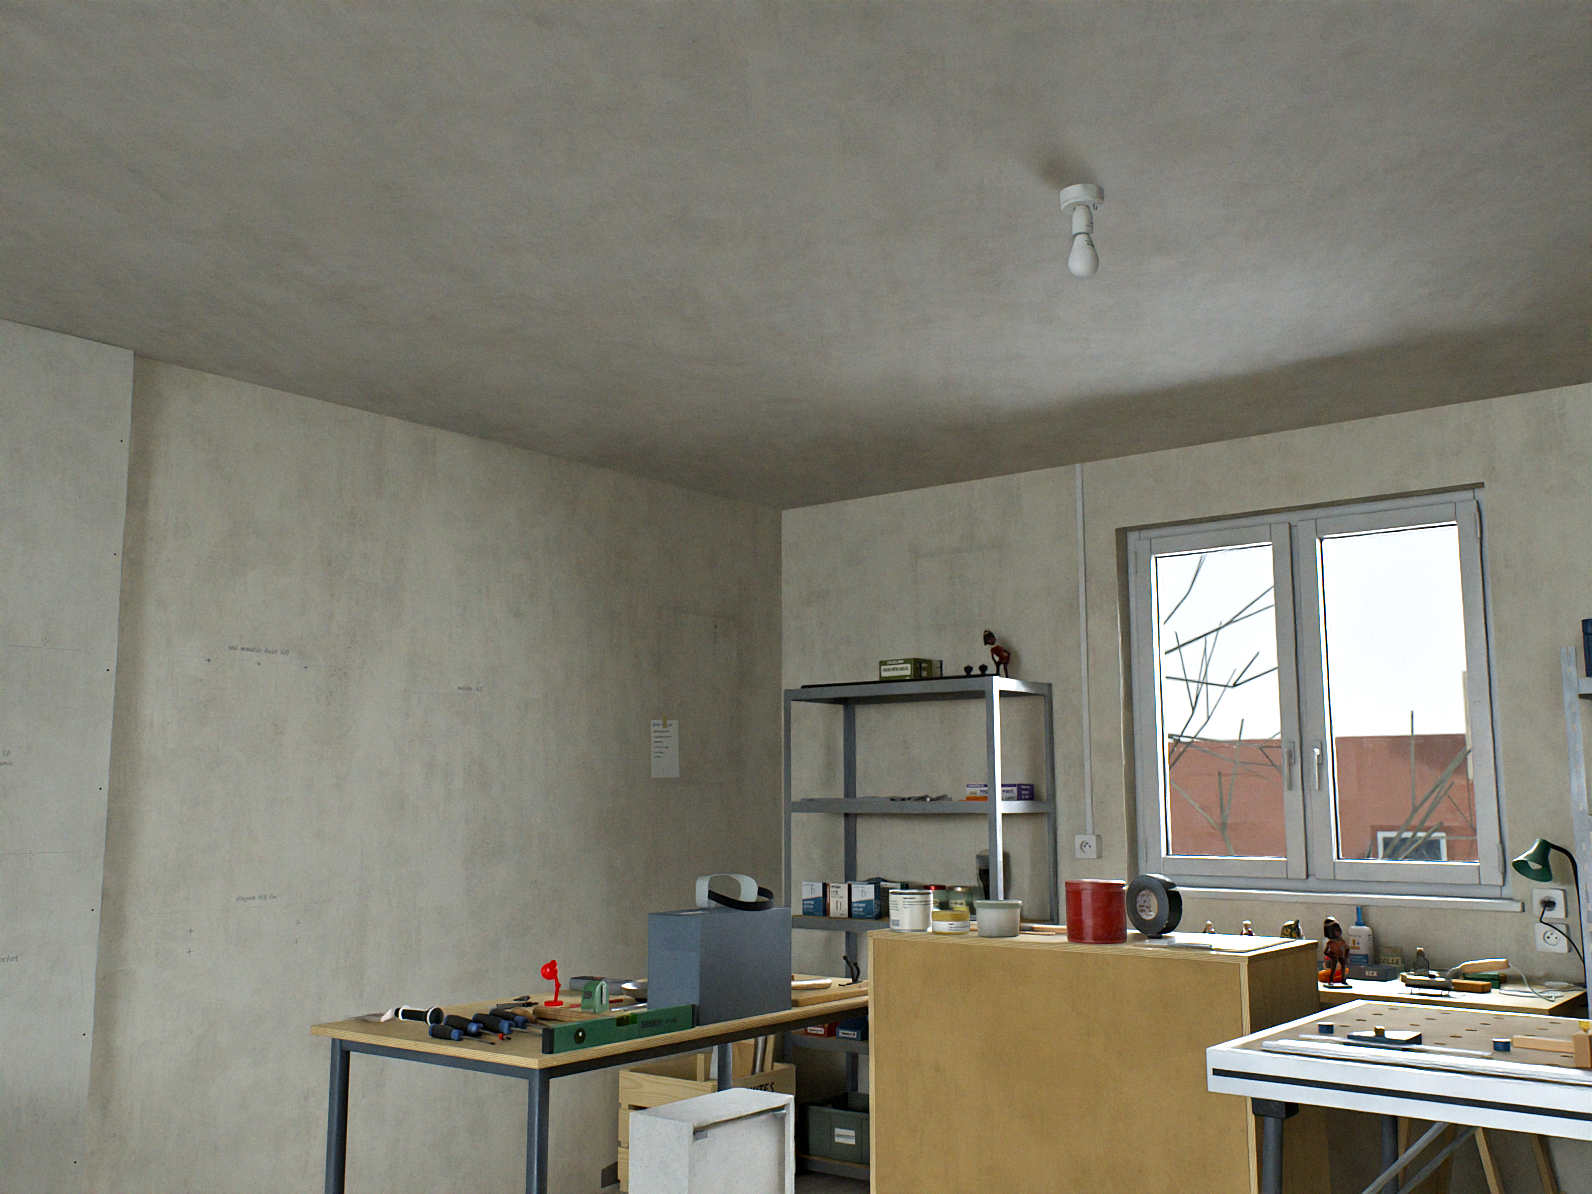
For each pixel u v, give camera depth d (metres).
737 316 3.683
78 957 3.700
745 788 5.815
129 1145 3.810
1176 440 4.978
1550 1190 4.089
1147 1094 2.939
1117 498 5.206
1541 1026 2.733
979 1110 3.165
